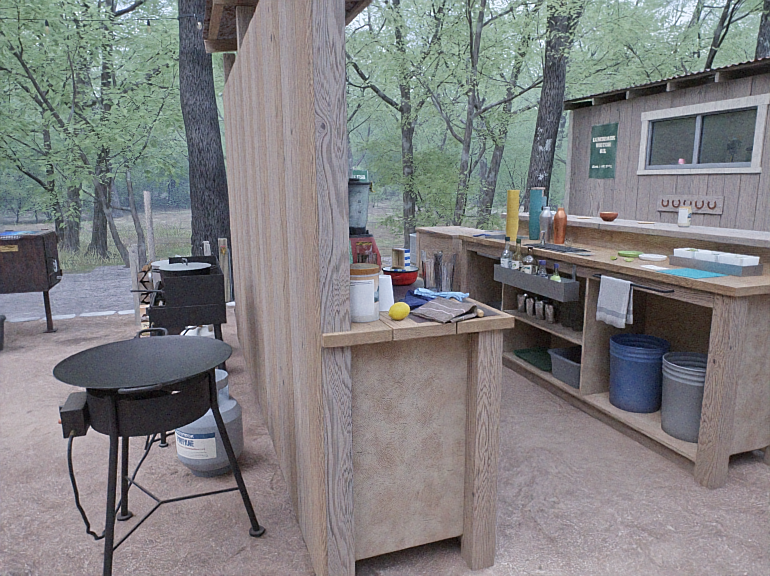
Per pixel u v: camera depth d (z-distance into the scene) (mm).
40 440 2913
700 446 2449
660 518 2215
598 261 2952
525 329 4062
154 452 2777
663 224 3354
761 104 5144
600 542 2070
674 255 2793
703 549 2028
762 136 5156
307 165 1507
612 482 2481
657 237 3143
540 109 7250
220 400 2555
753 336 2432
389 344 1731
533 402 3379
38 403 3402
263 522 2202
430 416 1829
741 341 2309
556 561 1968
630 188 6758
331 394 1618
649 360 2891
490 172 11311
